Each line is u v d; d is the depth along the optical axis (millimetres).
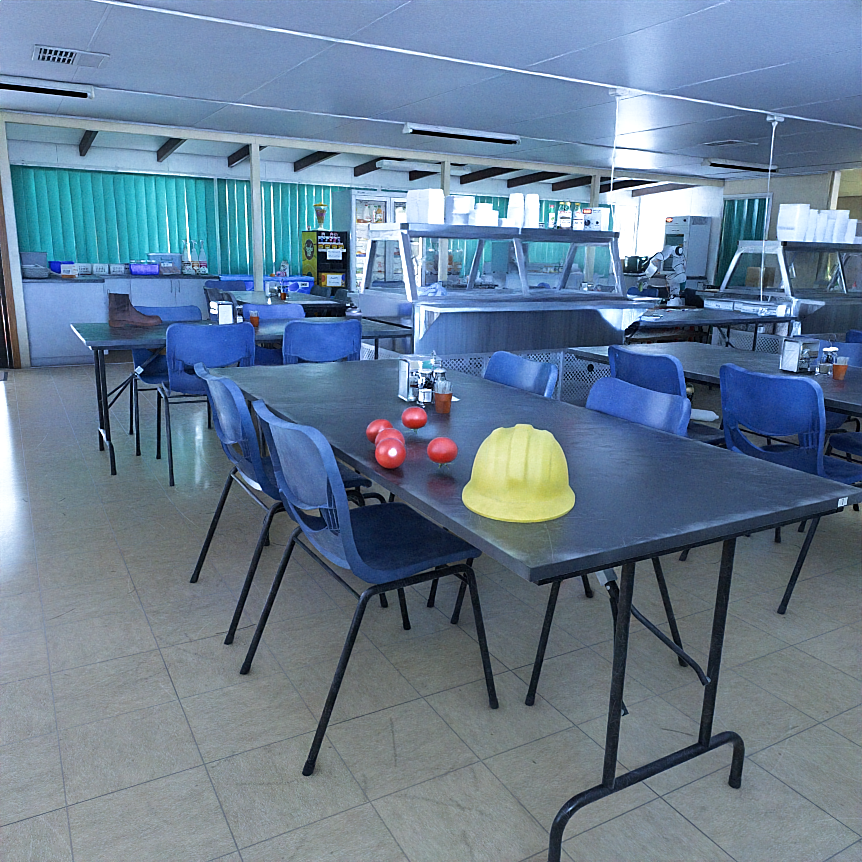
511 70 4684
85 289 7347
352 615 2544
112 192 8705
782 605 2630
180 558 2966
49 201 8397
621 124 6644
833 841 1612
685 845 1590
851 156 8344
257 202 7927
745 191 10941
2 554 2961
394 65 4698
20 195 8264
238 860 1522
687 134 7109
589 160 9316
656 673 2239
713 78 4825
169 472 3842
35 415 5291
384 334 4413
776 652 2375
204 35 4127
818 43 3977
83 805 1660
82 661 2225
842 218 6733
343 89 5459
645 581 2865
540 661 2048
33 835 1573
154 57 4651
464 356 4820
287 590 2715
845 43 3964
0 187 6767
